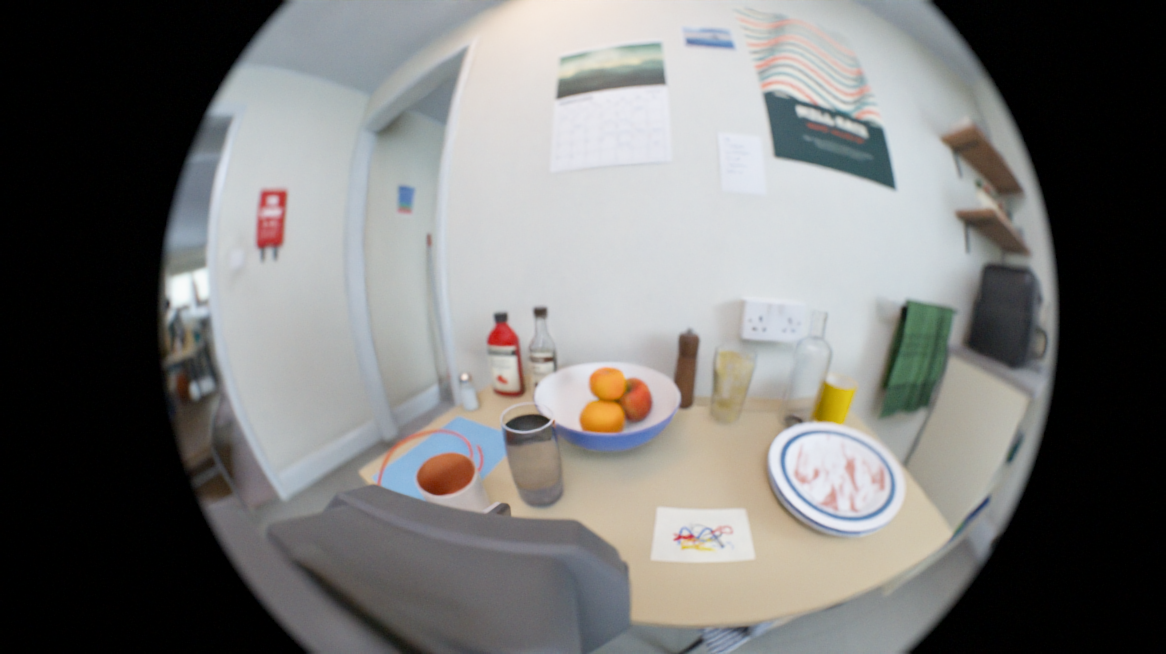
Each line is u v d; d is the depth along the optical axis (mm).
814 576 113
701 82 424
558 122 529
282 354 546
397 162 1144
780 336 468
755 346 523
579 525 69
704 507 263
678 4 354
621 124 497
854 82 275
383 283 1239
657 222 529
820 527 163
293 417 557
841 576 93
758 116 411
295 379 614
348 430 915
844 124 337
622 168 522
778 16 275
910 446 398
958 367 251
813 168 403
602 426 364
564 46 471
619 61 453
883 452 219
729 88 410
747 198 467
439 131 1405
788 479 251
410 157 1235
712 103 433
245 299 315
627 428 447
